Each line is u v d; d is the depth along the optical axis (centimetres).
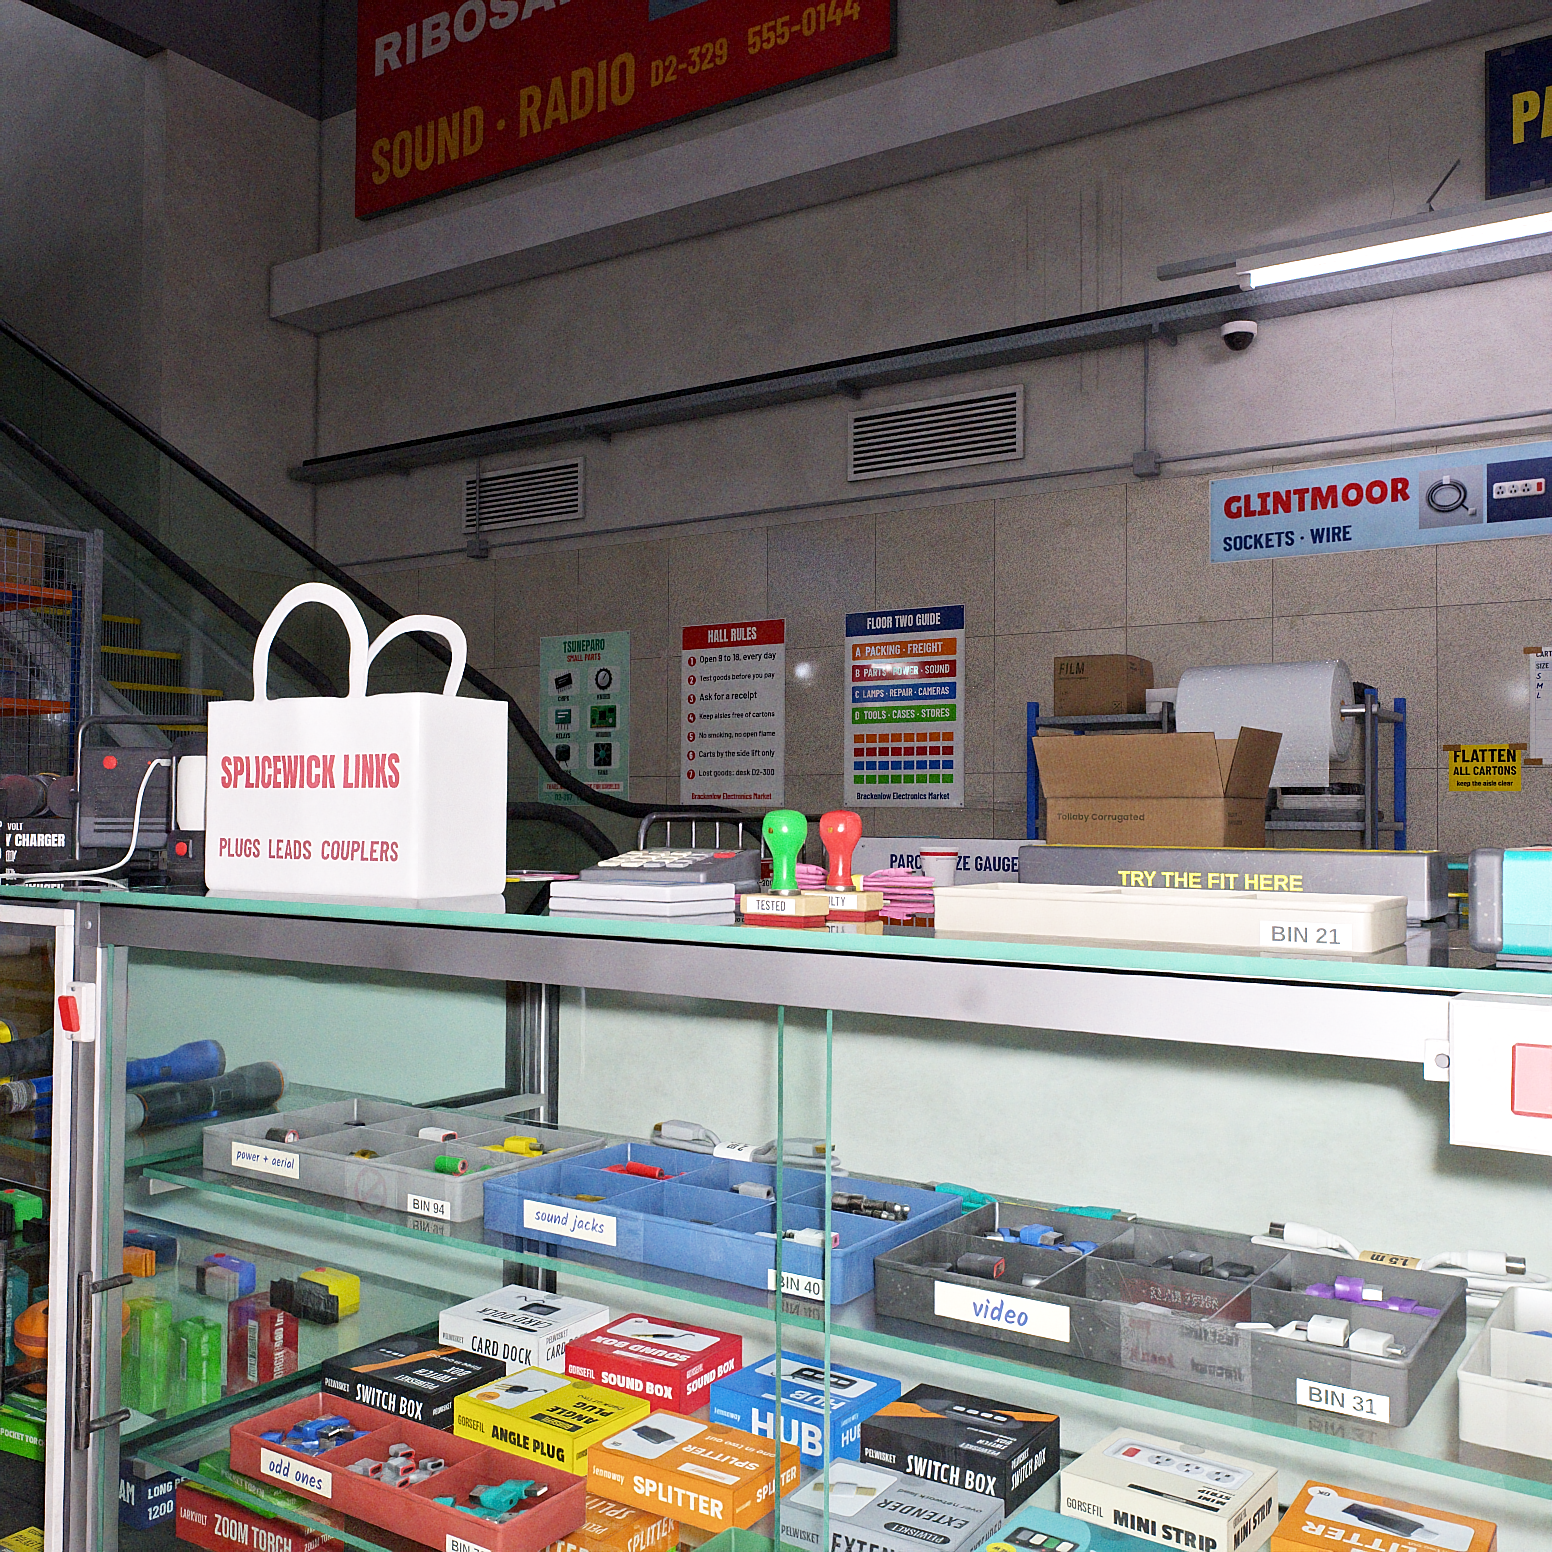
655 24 771.8
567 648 802.9
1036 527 655.8
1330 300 579.3
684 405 739.0
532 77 818.5
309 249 917.6
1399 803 563.5
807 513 721.5
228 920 102.6
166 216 837.0
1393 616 573.5
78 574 612.5
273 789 110.4
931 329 686.8
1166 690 575.6
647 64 774.1
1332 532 586.1
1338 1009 62.4
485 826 109.5
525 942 87.5
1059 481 650.3
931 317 687.0
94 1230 110.5
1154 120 630.8
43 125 905.4
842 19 709.2
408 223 879.9
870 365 680.9
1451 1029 57.3
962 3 682.1
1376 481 577.6
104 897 111.0
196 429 851.7
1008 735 660.7
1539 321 548.3
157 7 833.5
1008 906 75.7
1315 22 560.7
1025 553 658.3
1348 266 525.1
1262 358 603.4
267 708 110.6
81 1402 105.3
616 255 789.0
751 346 742.1
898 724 690.5
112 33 822.4
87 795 150.7
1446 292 566.0
